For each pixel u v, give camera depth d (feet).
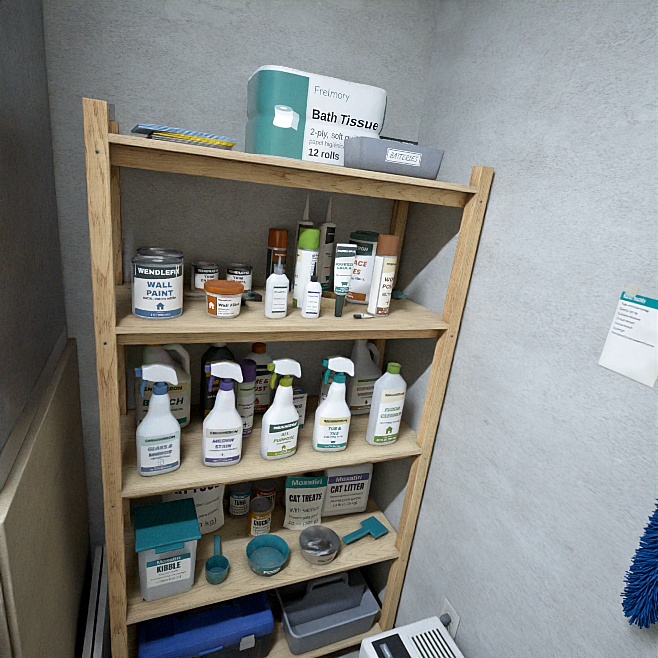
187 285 4.138
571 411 2.969
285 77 3.203
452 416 4.126
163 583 3.822
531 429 3.280
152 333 3.075
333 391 3.911
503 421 3.537
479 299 3.772
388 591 4.934
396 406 4.172
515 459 3.427
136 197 3.803
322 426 3.957
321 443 4.011
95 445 4.399
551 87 3.080
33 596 2.367
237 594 4.023
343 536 4.836
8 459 2.174
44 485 2.655
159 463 3.444
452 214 4.086
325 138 3.442
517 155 3.368
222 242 4.201
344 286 3.591
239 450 3.700
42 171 3.029
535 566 3.263
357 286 4.150
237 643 4.385
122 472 3.465
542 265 3.170
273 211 4.284
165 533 3.752
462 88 3.935
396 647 3.602
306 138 3.401
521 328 3.354
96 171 2.525
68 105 3.418
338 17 3.925
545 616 3.187
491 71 3.606
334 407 3.943
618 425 2.674
